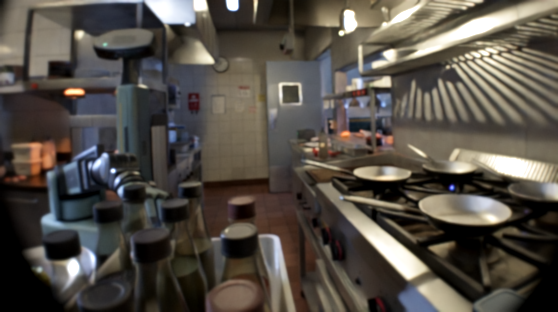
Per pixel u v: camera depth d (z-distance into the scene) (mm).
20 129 1702
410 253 590
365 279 696
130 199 322
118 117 920
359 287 735
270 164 4043
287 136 4093
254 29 4617
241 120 4574
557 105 813
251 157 4583
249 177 4567
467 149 1258
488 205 609
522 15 934
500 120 1066
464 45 1048
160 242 190
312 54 4293
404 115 1809
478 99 1186
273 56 4694
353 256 784
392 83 1948
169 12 1939
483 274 390
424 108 1594
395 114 1922
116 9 1457
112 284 132
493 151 1103
